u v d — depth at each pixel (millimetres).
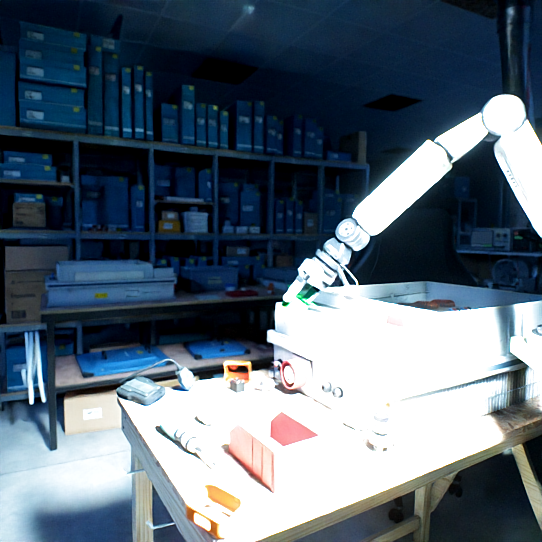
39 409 2965
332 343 1037
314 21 3585
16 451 2382
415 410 887
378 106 5890
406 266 1730
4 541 1687
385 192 854
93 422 2642
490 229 3075
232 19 3563
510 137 774
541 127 3290
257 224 3830
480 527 1790
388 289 1482
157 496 1998
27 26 2777
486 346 1004
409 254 1722
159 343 3402
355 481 743
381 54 4222
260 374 1295
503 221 3514
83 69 2866
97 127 3042
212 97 5579
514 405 1080
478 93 5336
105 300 2571
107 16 3523
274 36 3861
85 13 3471
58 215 3220
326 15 3474
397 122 6750
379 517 1859
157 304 2593
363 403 949
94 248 8134
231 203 3705
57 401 3112
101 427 2660
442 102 5728
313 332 1101
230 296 2884
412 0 3230
